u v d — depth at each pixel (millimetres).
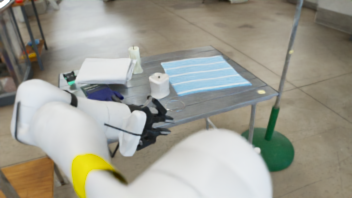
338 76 2443
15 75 985
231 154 160
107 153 246
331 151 1549
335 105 1997
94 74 913
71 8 5801
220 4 5487
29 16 5375
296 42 3315
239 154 162
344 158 1490
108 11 5227
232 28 3872
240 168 154
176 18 4462
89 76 912
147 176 156
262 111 1960
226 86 932
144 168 1499
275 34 3612
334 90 2206
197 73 1031
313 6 5166
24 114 334
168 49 3142
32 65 2905
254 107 953
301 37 3500
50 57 3096
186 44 3280
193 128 1810
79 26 4304
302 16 4584
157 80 856
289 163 1441
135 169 1494
